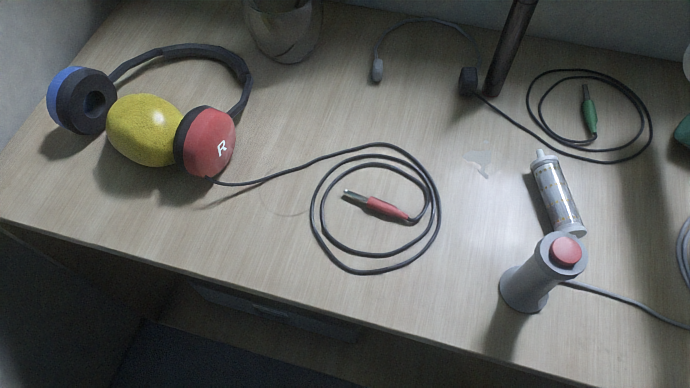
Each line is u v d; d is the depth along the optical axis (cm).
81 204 47.9
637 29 54.5
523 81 55.0
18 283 60.1
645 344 39.8
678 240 44.2
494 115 52.6
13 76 52.4
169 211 47.3
